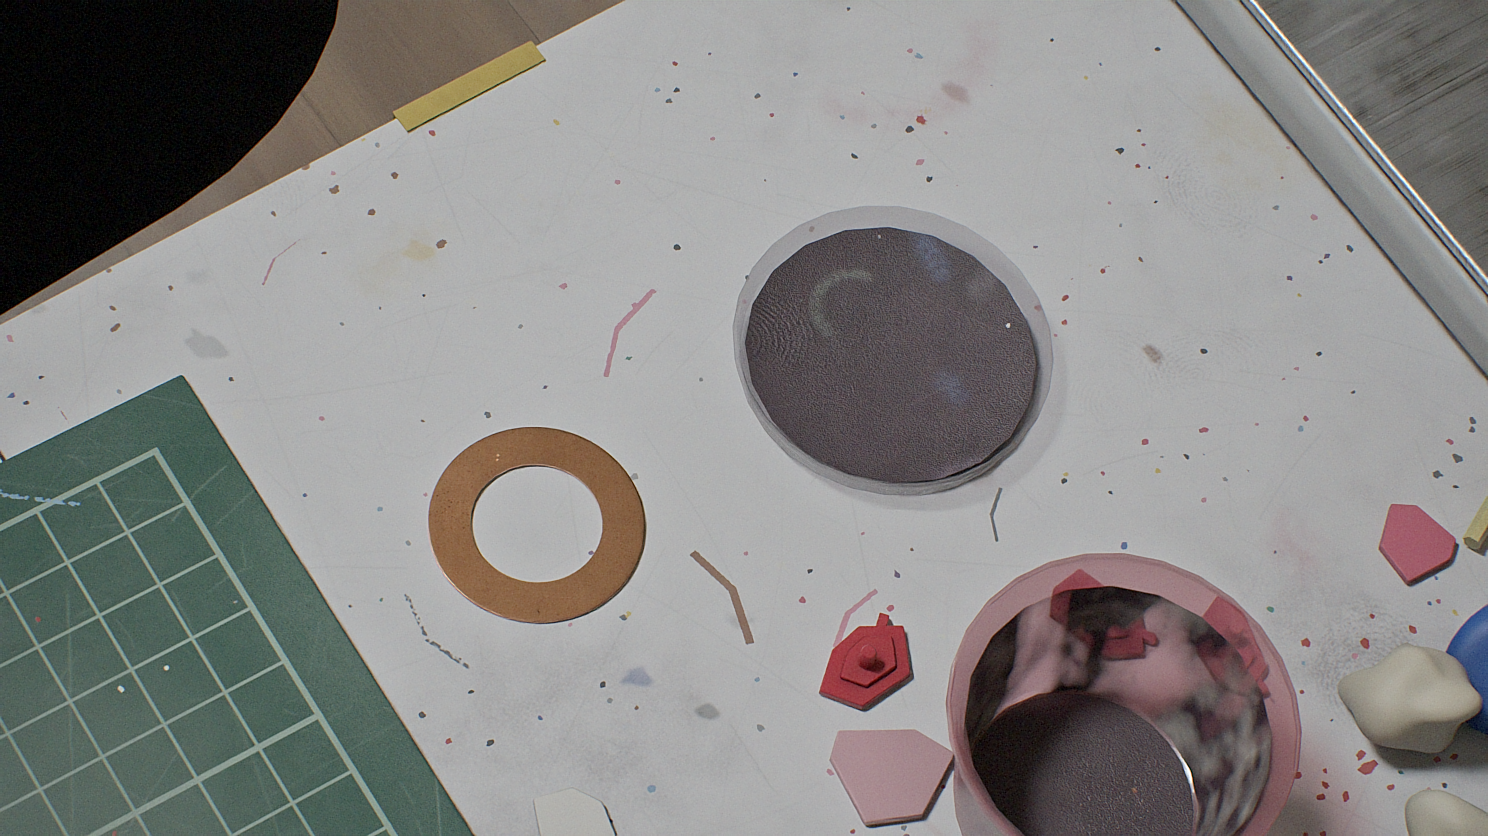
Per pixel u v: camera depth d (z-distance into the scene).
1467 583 0.501
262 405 0.492
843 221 0.519
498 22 1.378
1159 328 0.516
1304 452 0.509
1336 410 0.513
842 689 0.478
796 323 0.506
